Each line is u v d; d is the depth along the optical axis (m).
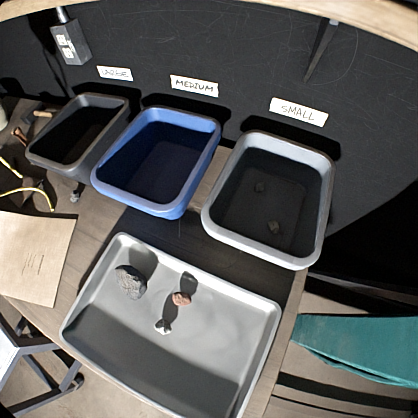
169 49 0.413
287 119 0.462
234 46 0.362
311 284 1.139
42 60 0.557
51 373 0.876
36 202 0.491
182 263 0.395
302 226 0.430
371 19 0.093
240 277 0.411
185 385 0.316
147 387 0.305
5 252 0.414
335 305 1.077
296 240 0.429
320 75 0.345
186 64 0.434
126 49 0.444
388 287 0.324
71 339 0.330
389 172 0.452
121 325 0.362
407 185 0.455
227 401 0.302
